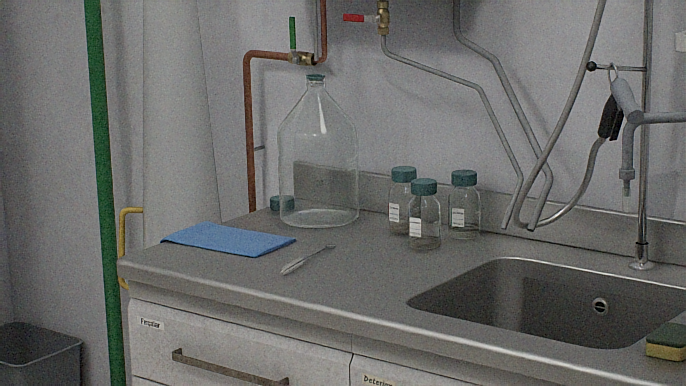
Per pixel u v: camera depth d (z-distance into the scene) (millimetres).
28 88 3995
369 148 3295
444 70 3121
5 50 4020
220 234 3129
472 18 3048
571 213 2976
